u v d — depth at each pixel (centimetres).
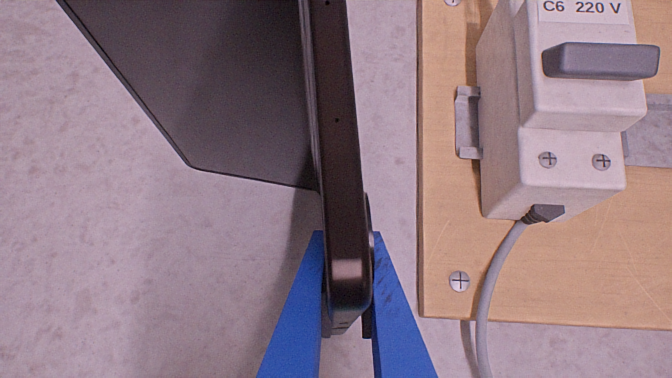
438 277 21.2
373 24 26.4
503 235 21.8
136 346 21.6
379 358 8.4
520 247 21.6
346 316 8.6
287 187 23.7
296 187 23.6
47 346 21.7
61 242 23.0
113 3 12.1
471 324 21.8
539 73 16.7
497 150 20.1
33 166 24.1
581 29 17.1
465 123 23.2
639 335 21.6
